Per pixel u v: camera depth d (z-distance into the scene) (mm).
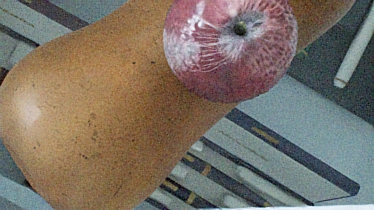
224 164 774
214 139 743
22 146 275
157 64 279
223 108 295
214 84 254
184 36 252
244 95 258
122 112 272
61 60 277
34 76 277
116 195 279
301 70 787
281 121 792
